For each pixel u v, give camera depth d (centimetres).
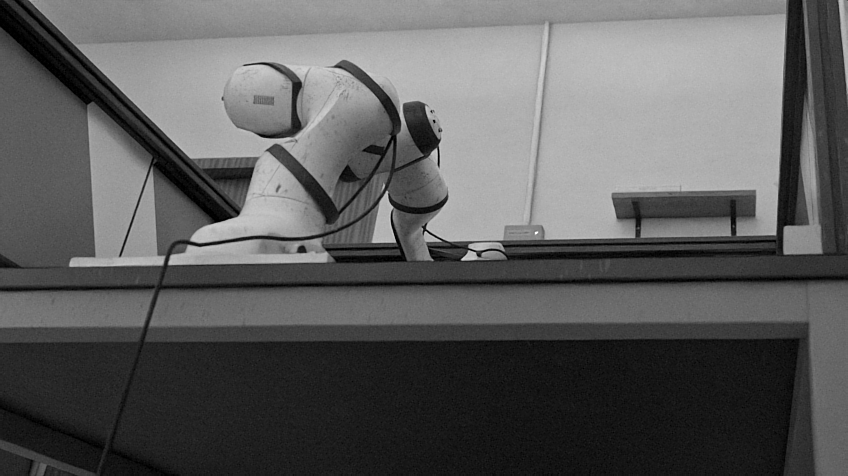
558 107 359.2
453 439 163.1
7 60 167.2
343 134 131.9
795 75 173.2
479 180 346.8
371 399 143.0
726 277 97.2
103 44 403.7
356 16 381.1
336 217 131.8
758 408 138.9
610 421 148.6
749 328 96.7
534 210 337.6
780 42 362.5
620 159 344.2
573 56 370.8
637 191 319.3
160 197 210.2
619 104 356.6
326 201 127.7
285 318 102.2
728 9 368.1
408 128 165.2
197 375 135.6
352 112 132.6
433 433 160.0
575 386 132.9
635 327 97.8
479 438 161.8
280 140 366.7
